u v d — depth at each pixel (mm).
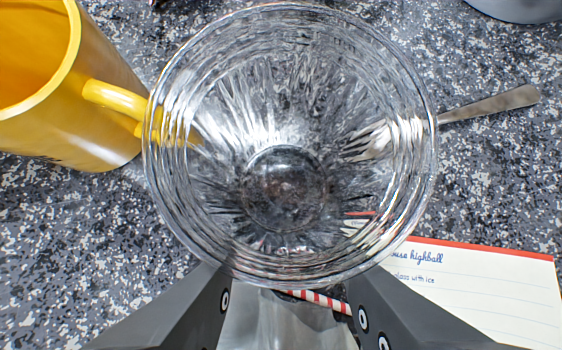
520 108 244
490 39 257
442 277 210
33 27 181
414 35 254
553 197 228
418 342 65
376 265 100
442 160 231
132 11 246
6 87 191
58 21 177
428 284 209
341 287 207
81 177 215
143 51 239
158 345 65
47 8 169
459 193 226
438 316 74
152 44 241
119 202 212
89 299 197
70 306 196
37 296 197
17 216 207
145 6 248
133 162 219
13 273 200
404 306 78
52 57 201
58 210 209
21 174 213
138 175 217
